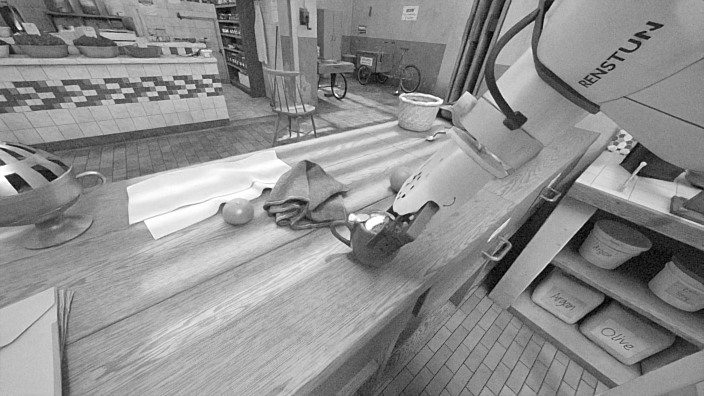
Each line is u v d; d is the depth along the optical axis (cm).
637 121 12.8
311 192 43.0
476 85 134.0
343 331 27.7
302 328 27.7
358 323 28.6
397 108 457.4
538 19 15.9
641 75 11.1
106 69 231.1
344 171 59.5
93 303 28.7
